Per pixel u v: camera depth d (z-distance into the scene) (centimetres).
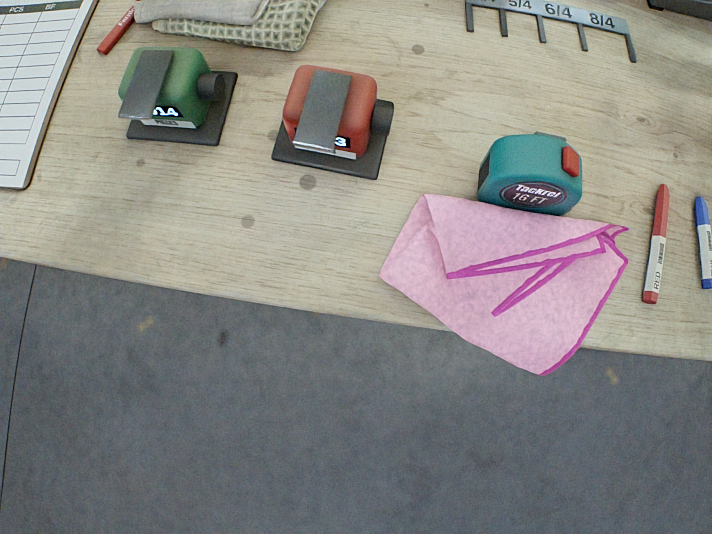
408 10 35.1
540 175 24.9
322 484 111.1
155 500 109.1
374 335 118.8
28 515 106.3
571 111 33.5
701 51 35.6
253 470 111.5
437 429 114.2
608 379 116.8
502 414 115.0
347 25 34.7
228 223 31.3
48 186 31.8
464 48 34.4
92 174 32.0
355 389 116.0
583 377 116.9
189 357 116.9
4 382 114.0
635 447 112.9
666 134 33.4
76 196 31.6
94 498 108.4
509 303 29.9
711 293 30.7
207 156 32.3
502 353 29.9
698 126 33.8
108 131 32.7
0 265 121.0
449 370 117.2
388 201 31.7
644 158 32.9
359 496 110.6
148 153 32.3
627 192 32.2
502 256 30.1
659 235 30.4
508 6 35.2
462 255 30.0
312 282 30.6
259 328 118.7
